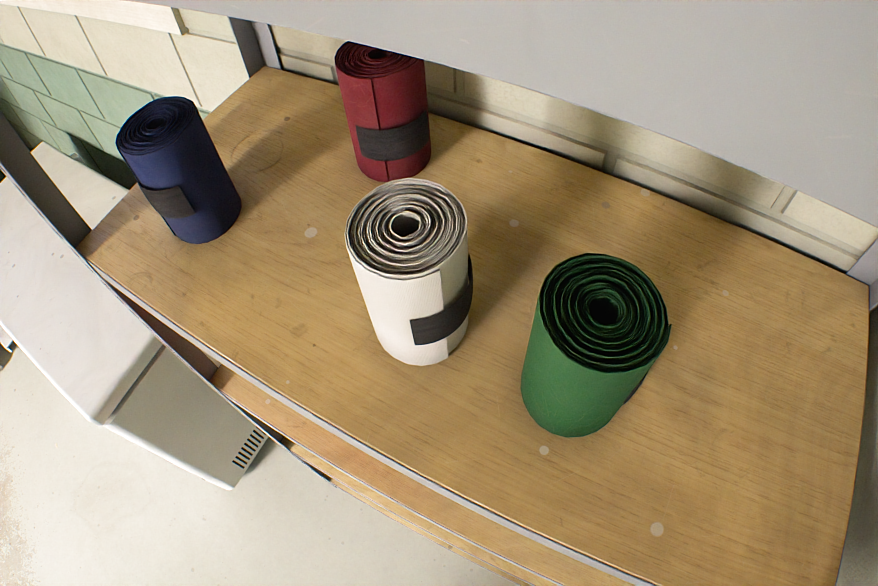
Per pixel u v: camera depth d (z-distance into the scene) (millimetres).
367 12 69
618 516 378
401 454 411
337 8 71
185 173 458
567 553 385
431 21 66
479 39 64
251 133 637
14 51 1250
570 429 396
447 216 368
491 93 587
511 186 574
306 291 500
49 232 1233
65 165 1392
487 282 503
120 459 1689
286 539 1563
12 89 1569
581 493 390
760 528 363
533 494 391
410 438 418
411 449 413
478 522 758
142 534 1536
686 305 485
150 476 1660
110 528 1537
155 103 464
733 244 527
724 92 53
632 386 335
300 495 1650
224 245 534
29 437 1708
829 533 353
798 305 482
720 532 365
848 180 52
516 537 743
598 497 388
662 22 51
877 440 417
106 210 1270
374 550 1551
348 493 1568
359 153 553
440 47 69
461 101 625
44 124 1661
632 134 535
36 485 1597
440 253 351
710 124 57
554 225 542
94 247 537
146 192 463
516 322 479
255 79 707
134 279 510
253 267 517
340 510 1625
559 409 370
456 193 569
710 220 546
